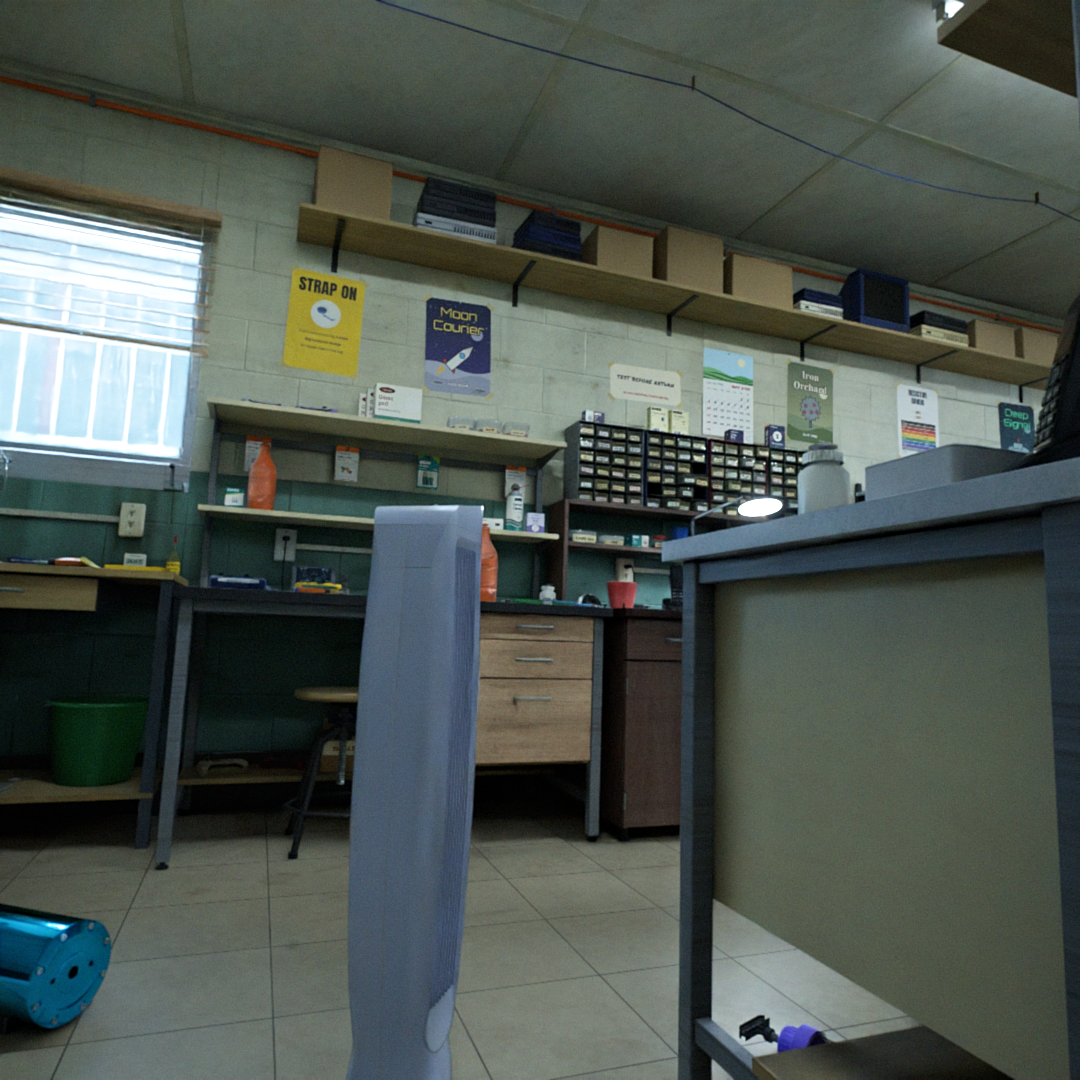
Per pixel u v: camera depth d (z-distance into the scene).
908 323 3.713
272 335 2.910
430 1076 0.861
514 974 1.464
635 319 3.481
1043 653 0.645
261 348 2.891
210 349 2.827
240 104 2.866
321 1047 1.186
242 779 2.454
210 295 2.798
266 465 2.690
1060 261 3.803
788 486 3.490
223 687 2.719
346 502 2.940
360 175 2.840
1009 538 0.648
